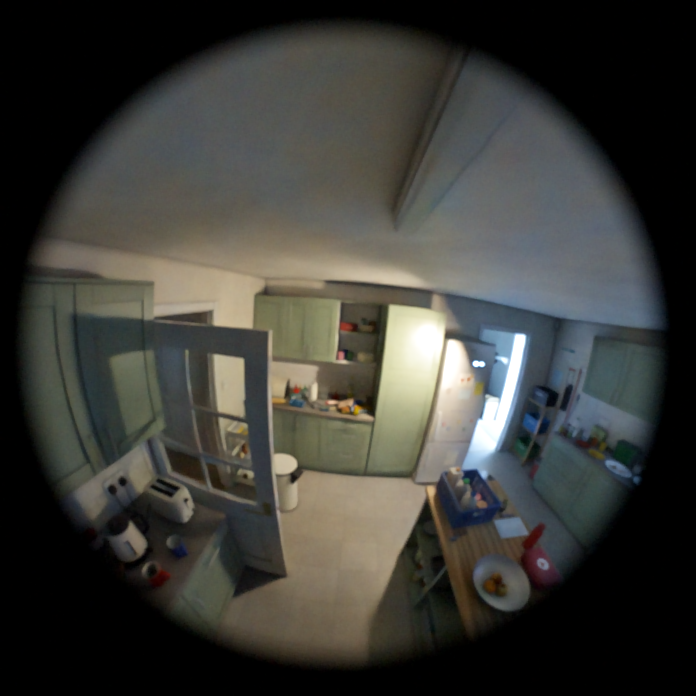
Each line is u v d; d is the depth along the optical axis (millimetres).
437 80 121
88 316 474
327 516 1970
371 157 292
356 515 2008
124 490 772
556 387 2537
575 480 1420
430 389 2377
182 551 634
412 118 185
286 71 124
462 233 573
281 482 1872
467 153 169
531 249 518
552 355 2718
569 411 2173
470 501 971
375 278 2130
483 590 553
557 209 270
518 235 458
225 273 1906
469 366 2205
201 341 889
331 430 2530
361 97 161
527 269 741
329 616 909
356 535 1735
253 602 930
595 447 1463
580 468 1410
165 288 1181
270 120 200
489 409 4186
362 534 1749
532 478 2241
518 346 3854
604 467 1146
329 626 836
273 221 657
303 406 2612
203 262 1467
